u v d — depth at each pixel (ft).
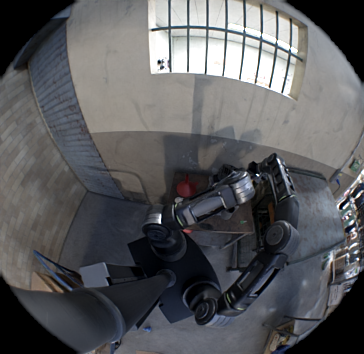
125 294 0.244
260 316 2.063
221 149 2.921
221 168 2.336
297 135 2.068
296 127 1.940
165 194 4.852
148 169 3.893
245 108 2.046
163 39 4.437
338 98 0.786
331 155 1.949
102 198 5.908
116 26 0.912
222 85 1.815
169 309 1.092
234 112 2.170
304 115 1.649
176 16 2.190
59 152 3.911
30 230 2.153
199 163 3.385
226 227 2.577
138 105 2.351
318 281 1.983
